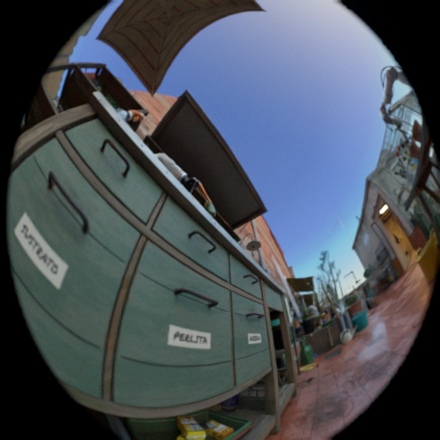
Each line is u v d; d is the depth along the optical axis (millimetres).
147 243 234
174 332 186
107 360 66
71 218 103
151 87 940
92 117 167
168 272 248
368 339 392
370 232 2746
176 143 1189
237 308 391
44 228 50
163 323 179
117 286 143
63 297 54
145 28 413
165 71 830
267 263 3321
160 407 66
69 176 107
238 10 377
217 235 474
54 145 67
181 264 290
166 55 745
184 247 325
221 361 222
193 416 161
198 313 258
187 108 970
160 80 907
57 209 79
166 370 126
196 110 961
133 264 192
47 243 52
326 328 1174
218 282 380
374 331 409
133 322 136
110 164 205
